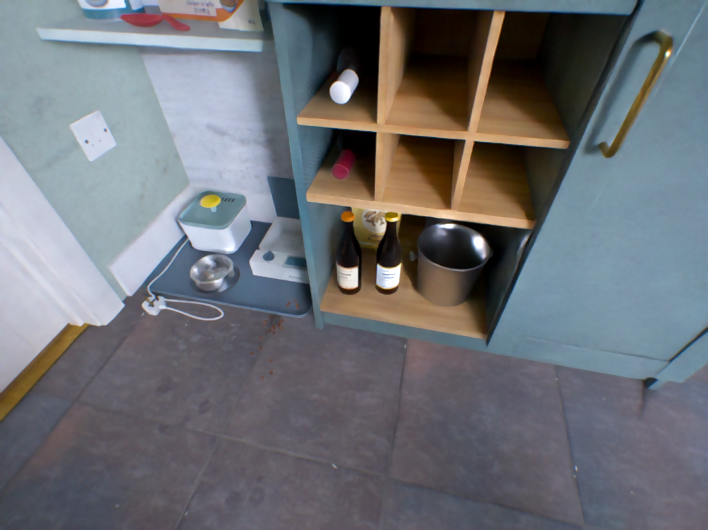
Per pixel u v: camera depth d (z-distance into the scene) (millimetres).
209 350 887
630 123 398
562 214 533
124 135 926
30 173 721
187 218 1082
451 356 872
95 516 645
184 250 1144
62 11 735
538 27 703
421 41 762
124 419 768
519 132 502
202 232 1070
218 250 1119
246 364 860
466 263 895
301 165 600
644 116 427
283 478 687
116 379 834
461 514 645
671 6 353
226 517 643
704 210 488
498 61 736
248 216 1169
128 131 937
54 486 679
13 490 675
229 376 838
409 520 639
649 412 773
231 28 670
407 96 601
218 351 885
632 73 397
